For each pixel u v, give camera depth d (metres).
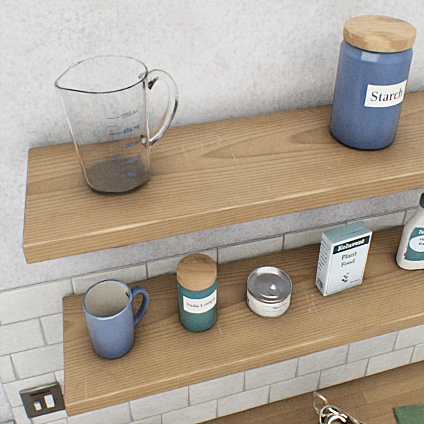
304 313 0.945
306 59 0.871
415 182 0.756
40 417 1.156
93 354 0.876
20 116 0.786
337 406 1.380
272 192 0.709
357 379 1.444
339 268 0.950
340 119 0.790
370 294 0.981
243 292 0.986
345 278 0.973
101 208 0.682
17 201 0.860
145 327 0.921
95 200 0.696
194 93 0.846
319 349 0.911
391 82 0.730
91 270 0.982
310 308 0.954
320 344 0.904
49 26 0.729
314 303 0.964
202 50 0.811
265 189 0.715
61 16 0.726
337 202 0.734
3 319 0.978
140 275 1.017
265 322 0.929
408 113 0.887
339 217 1.093
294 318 0.936
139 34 0.770
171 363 0.862
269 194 0.706
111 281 0.874
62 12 0.724
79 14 0.732
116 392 0.821
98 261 0.975
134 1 0.743
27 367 1.062
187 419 1.317
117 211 0.677
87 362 0.863
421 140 0.817
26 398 1.095
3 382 1.066
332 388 1.422
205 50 0.812
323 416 1.281
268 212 0.707
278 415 1.360
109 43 0.765
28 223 0.658
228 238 1.036
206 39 0.803
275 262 1.049
